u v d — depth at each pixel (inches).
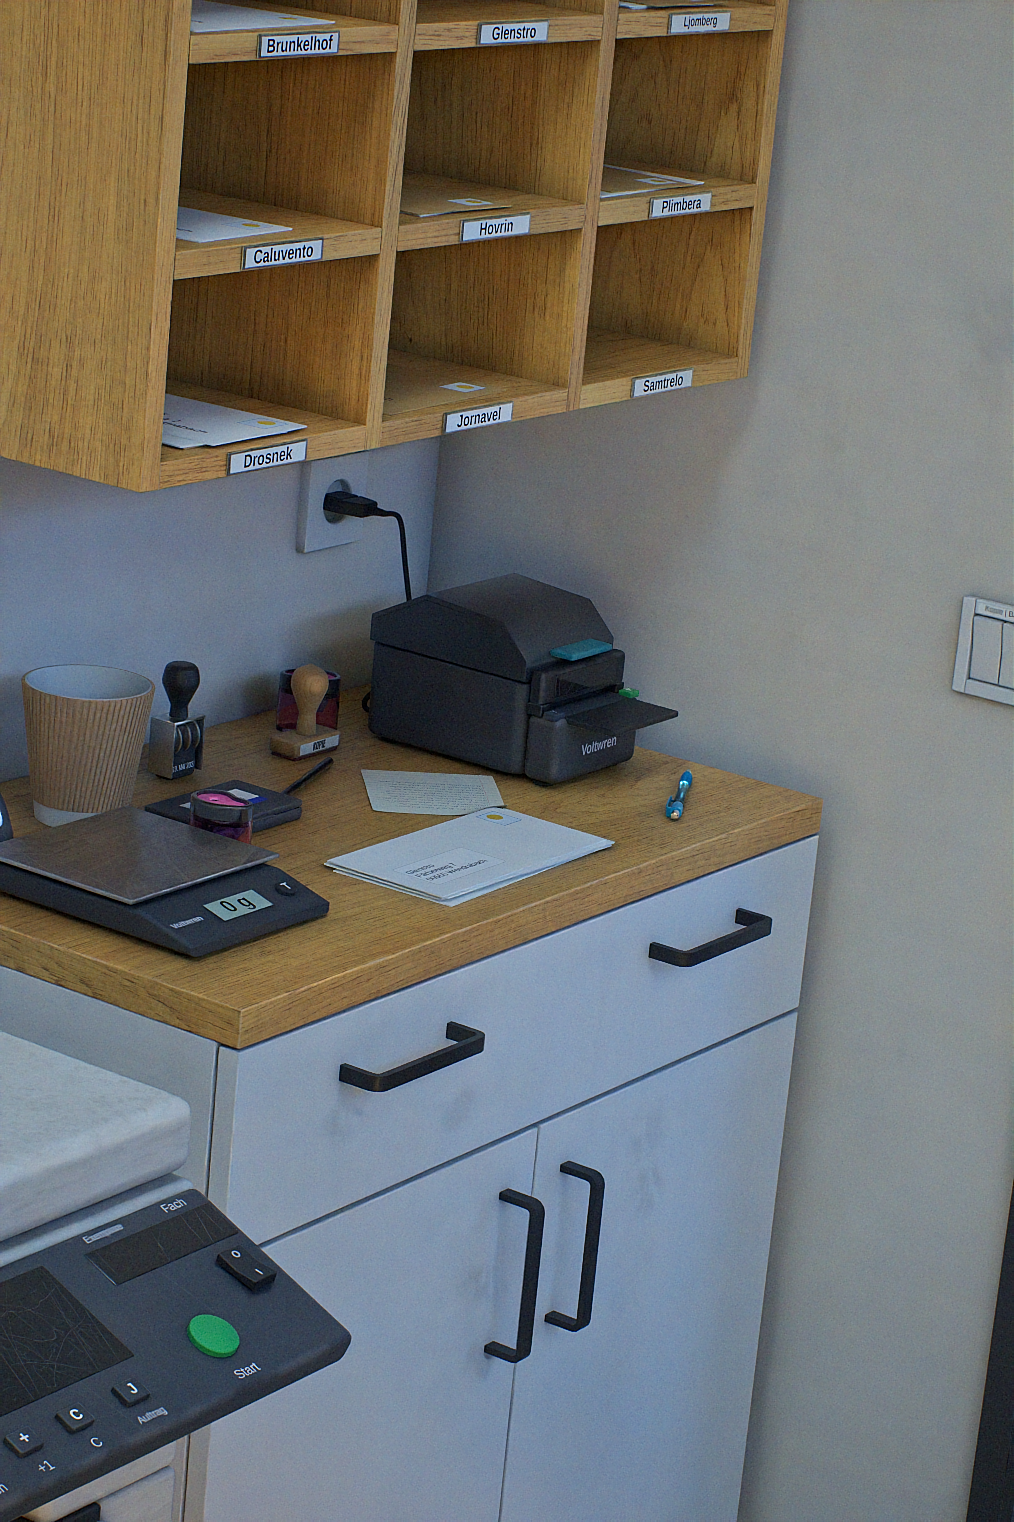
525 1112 120.32
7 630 123.27
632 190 122.98
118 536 126.65
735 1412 136.66
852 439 130.26
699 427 133.65
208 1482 110.94
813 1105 135.93
